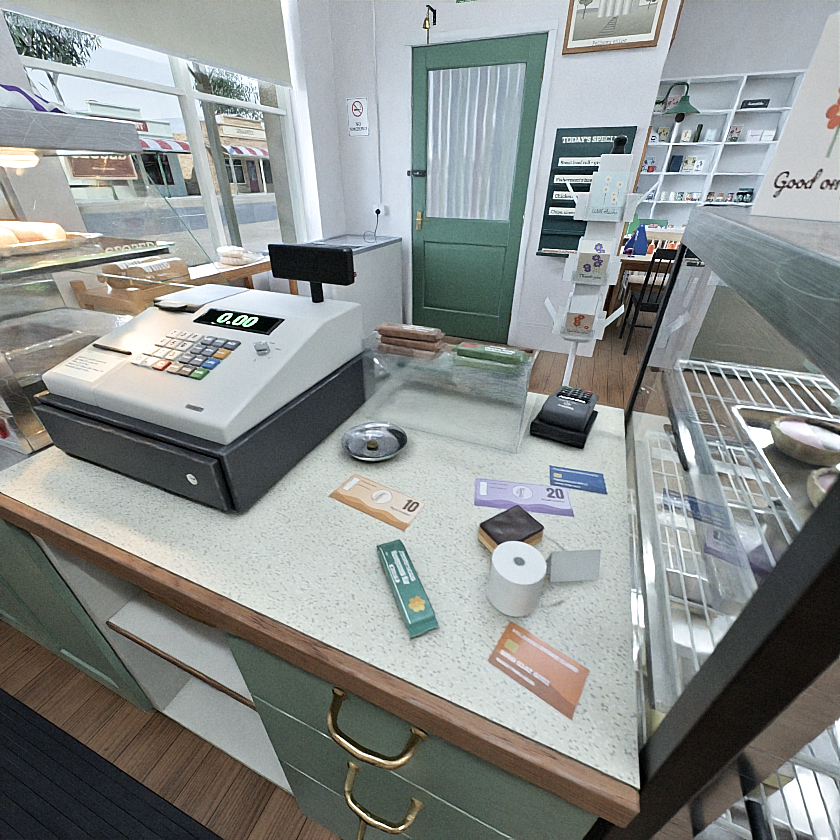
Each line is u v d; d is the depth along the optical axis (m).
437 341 0.704
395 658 0.404
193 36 2.252
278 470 0.623
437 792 0.498
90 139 0.680
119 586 0.871
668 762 0.295
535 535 0.515
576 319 1.882
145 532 0.544
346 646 0.414
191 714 1.056
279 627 0.431
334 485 0.630
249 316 0.697
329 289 2.759
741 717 0.245
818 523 0.192
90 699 1.189
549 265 3.272
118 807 0.980
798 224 0.386
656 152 5.647
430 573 0.491
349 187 3.602
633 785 0.321
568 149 2.848
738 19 4.798
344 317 0.723
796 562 0.202
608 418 0.811
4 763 1.054
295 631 0.428
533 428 0.745
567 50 2.599
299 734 0.608
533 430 0.750
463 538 0.539
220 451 0.522
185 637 0.831
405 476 0.650
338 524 0.559
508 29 2.667
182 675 1.099
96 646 0.887
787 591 0.204
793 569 0.203
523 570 0.426
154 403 0.562
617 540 0.538
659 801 0.324
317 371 0.681
